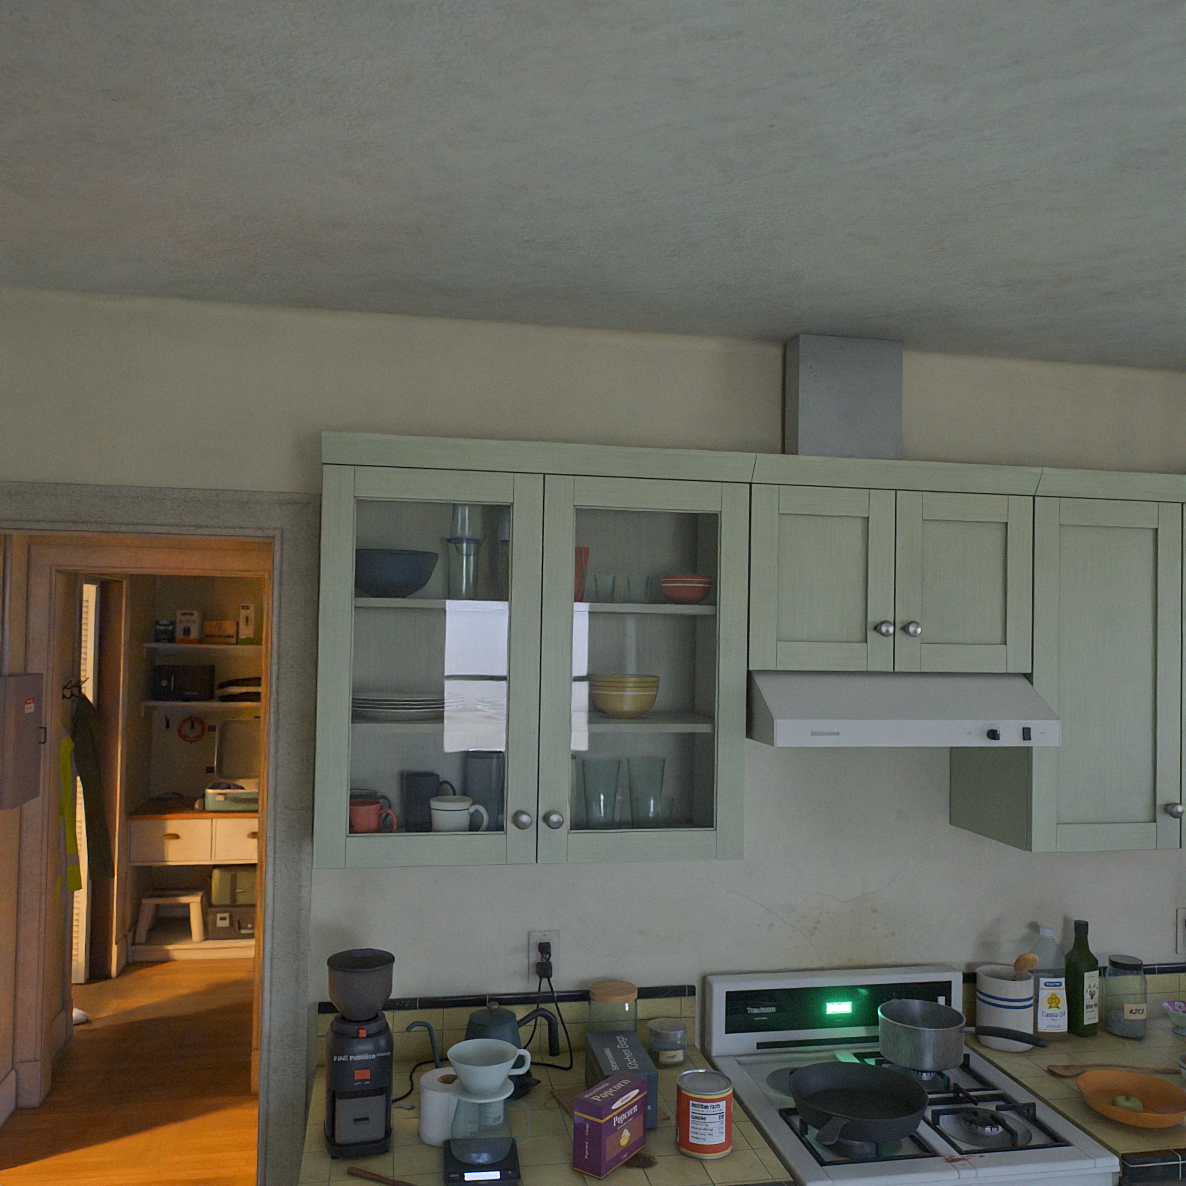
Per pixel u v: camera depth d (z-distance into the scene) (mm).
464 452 2045
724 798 2148
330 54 1282
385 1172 1862
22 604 4064
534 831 2076
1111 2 1148
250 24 1221
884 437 2475
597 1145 1852
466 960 2382
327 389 2351
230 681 6173
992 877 2624
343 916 2334
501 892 2400
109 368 2268
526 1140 1987
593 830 2101
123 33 1245
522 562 2082
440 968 2371
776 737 2046
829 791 2550
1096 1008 2559
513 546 2079
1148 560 2348
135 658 5915
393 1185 1810
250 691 6369
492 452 2053
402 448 2022
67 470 2248
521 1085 2188
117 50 1282
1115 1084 2224
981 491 2264
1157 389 2739
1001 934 2626
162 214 1800
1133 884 2696
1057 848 2284
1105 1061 2406
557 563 2095
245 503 2300
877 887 2568
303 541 2321
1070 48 1239
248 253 1984
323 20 1210
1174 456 2744
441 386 2398
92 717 4677
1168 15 1170
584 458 2088
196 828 5861
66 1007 4694
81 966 5421
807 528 2202
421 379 2390
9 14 1210
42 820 4110
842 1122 1905
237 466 2313
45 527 2228
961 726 2118
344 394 2358
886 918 2570
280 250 1965
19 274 2131
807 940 2532
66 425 2250
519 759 2073
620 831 2111
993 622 2276
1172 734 2342
